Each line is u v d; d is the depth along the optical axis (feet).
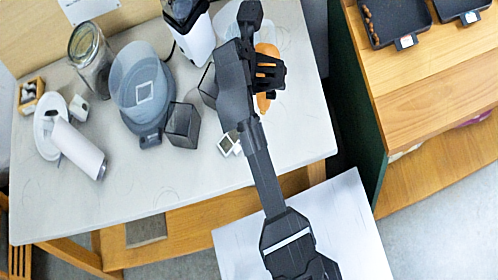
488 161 5.817
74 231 3.275
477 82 3.541
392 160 5.780
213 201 5.310
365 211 3.736
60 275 5.407
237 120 2.212
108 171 3.524
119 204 3.384
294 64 3.942
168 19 3.510
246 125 2.198
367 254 3.559
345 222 3.701
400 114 3.457
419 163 5.896
